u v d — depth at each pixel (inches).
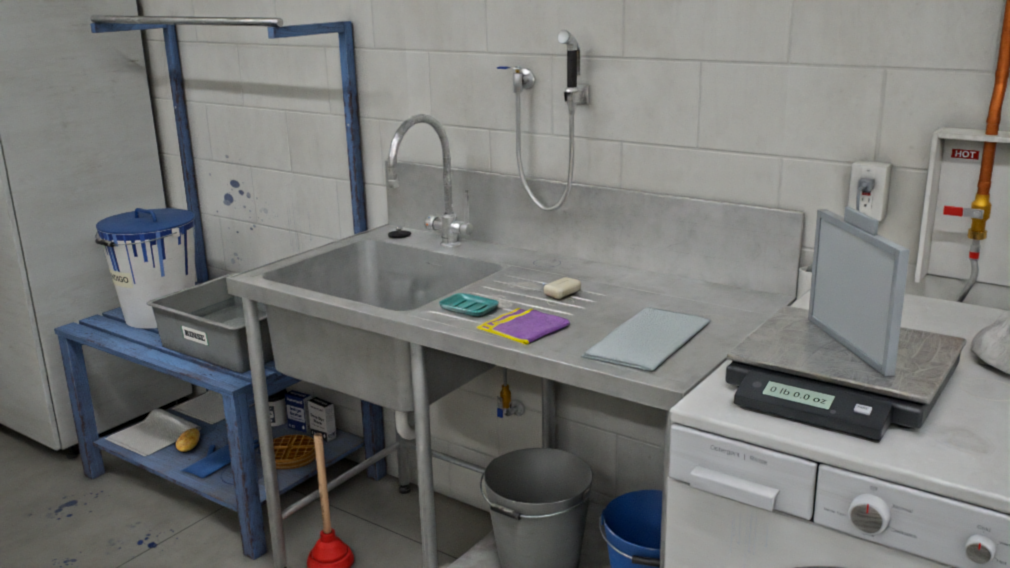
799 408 54.40
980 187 71.34
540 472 95.65
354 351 88.41
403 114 106.38
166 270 117.13
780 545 55.23
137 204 132.55
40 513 118.41
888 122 76.19
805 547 54.29
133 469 128.41
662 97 87.20
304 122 116.22
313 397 130.45
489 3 95.49
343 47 106.95
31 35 116.44
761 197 84.26
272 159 121.64
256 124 121.58
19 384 129.65
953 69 72.34
